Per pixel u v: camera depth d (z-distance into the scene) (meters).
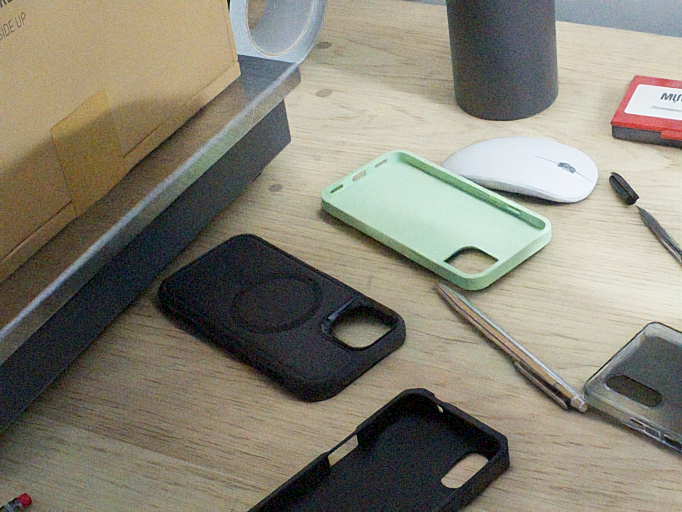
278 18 0.997
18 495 0.609
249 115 0.785
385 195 0.818
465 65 0.890
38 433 0.646
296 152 0.878
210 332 0.701
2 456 0.632
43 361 0.648
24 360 0.633
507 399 0.661
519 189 0.806
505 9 0.855
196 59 0.768
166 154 0.739
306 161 0.868
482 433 0.629
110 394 0.671
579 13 1.049
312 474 0.611
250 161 0.813
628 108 0.884
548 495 0.603
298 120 0.916
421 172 0.840
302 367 0.669
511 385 0.670
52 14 0.638
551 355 0.690
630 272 0.750
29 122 0.635
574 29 1.026
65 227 0.677
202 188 0.766
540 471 0.617
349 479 0.612
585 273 0.751
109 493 0.609
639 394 0.661
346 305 0.712
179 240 0.751
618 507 0.595
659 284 0.740
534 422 0.646
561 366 0.682
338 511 0.595
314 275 0.737
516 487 0.608
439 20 1.049
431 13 1.061
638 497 0.600
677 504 0.596
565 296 0.733
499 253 0.761
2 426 0.624
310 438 0.640
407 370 0.682
